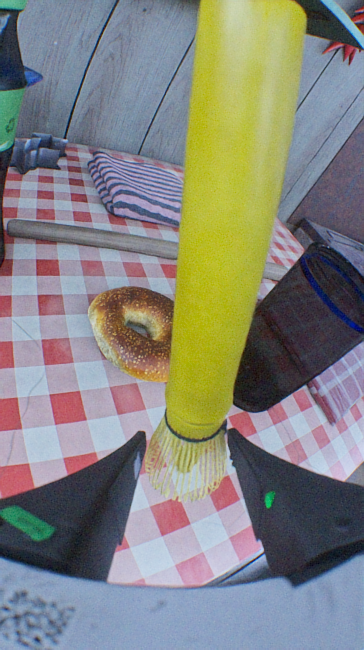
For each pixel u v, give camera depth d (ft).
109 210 1.206
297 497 0.201
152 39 1.192
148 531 0.524
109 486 0.248
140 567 0.457
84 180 1.338
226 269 0.221
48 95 1.274
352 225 3.760
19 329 0.702
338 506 0.170
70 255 0.963
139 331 0.892
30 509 0.173
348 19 0.751
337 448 0.932
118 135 1.718
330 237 3.223
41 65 1.085
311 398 1.046
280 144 0.169
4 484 0.452
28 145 1.215
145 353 0.737
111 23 1.017
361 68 1.616
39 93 1.235
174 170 1.957
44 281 0.841
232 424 0.820
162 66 1.380
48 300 0.806
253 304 0.260
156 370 0.739
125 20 1.026
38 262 0.876
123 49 1.197
